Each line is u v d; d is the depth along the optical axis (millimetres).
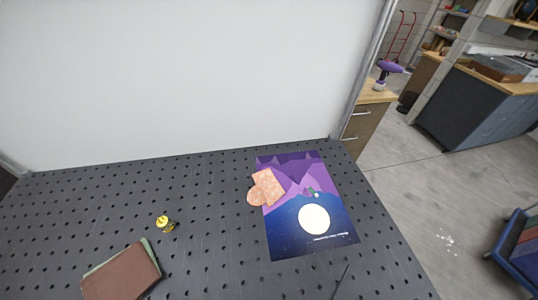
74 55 415
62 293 390
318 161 752
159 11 396
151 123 618
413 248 1242
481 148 2060
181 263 470
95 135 603
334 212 590
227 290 431
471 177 1723
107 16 377
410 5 3375
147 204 591
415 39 3947
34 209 545
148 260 443
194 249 498
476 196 1556
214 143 750
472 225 1352
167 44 451
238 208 594
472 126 1634
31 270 420
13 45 358
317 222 565
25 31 347
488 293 998
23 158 599
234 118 675
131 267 432
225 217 570
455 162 1876
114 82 490
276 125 742
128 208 577
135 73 486
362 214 586
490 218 1390
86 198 593
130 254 448
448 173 1761
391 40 3890
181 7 400
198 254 489
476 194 1572
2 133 506
